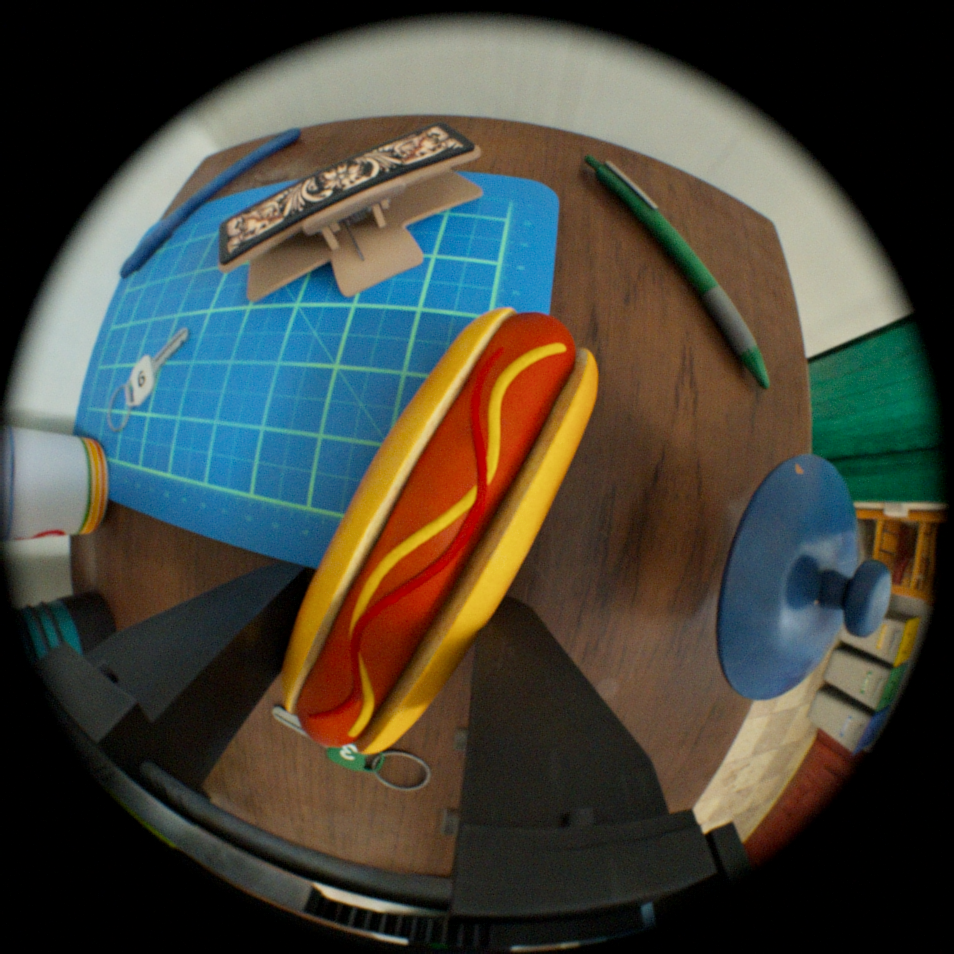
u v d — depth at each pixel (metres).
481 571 0.079
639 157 0.116
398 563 0.078
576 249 0.114
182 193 0.116
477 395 0.079
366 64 0.080
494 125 0.116
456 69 0.088
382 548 0.081
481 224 0.111
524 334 0.079
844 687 0.727
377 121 0.116
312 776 0.110
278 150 0.114
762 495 0.069
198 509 0.109
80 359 0.105
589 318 0.113
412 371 0.110
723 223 0.115
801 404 0.113
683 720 0.110
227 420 0.110
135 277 0.111
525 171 0.115
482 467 0.077
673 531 0.112
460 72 0.090
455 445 0.079
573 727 0.053
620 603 0.111
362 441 0.109
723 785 0.888
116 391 0.108
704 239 0.114
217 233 0.111
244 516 0.109
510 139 0.115
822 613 0.060
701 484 0.112
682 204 0.115
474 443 0.077
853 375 0.370
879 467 0.566
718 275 0.114
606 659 0.111
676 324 0.113
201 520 0.109
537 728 0.053
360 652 0.077
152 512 0.109
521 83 0.094
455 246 0.111
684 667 0.111
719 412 0.113
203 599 0.074
